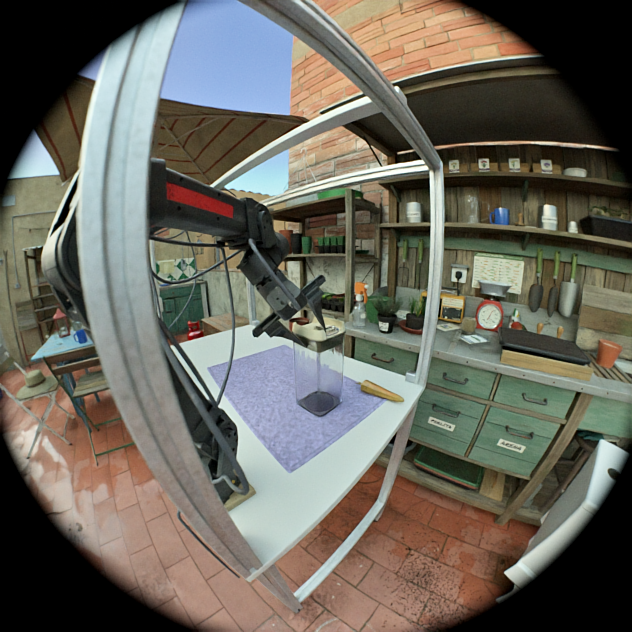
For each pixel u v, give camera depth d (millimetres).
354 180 584
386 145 1044
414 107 647
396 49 887
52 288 95
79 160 893
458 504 788
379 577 511
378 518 767
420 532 690
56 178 1564
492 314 885
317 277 410
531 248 782
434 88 469
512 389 590
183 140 1328
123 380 71
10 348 1367
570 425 427
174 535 612
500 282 943
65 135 522
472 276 1044
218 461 230
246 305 2759
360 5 834
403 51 868
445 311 1059
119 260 69
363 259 1252
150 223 158
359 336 970
